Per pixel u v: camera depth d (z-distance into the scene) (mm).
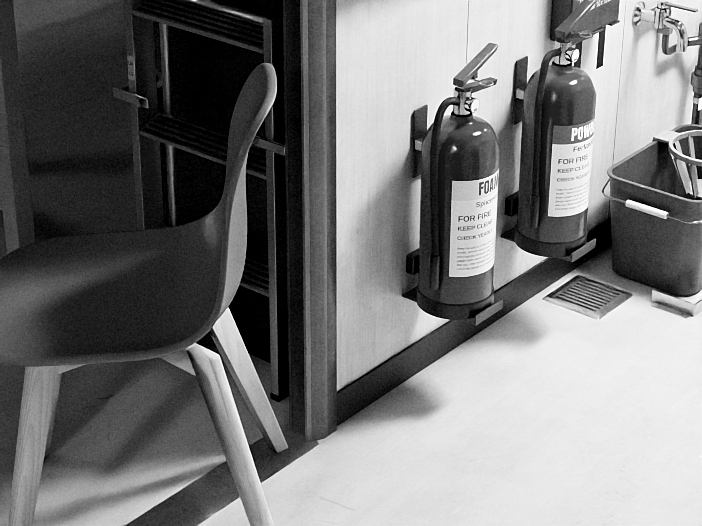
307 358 3142
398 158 3178
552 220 3433
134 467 3152
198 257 2934
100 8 5472
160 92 3403
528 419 3303
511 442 3231
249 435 3250
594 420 3300
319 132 2941
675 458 3184
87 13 5429
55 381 2746
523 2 3359
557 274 3804
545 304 3717
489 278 3236
